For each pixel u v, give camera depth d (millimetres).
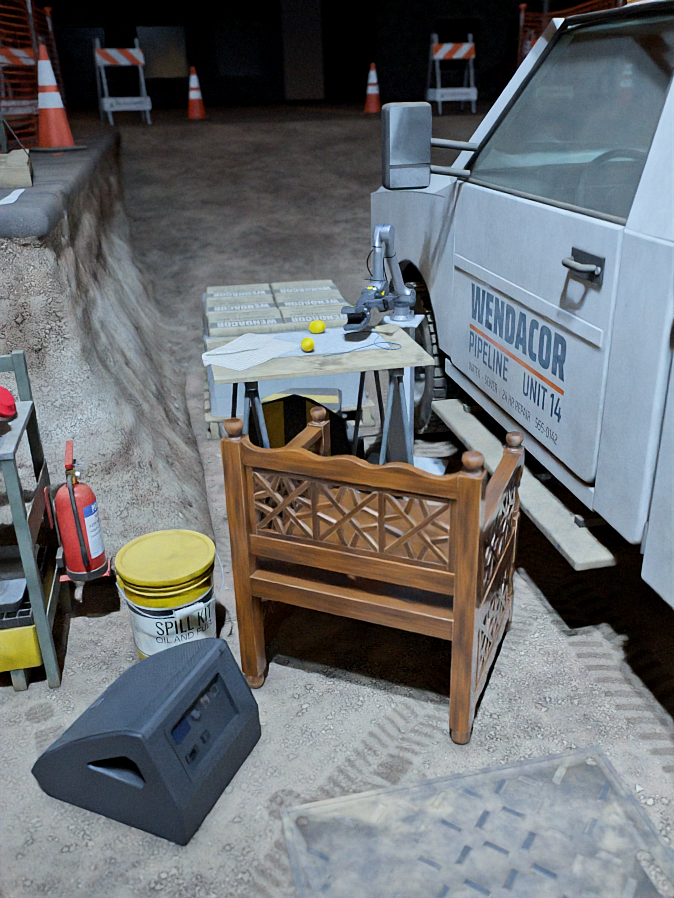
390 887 1889
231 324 4239
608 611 2858
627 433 2216
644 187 2071
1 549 2746
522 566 3140
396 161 3123
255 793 2157
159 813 1994
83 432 3177
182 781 1986
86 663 2668
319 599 2282
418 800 2117
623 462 2253
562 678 2544
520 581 3045
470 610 2097
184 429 4273
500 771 2200
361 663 2634
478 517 1982
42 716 2446
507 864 1937
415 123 3083
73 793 2110
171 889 1903
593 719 2377
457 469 3946
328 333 3288
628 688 2494
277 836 2031
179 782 1977
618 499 2301
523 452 2502
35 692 2545
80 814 2109
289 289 4951
